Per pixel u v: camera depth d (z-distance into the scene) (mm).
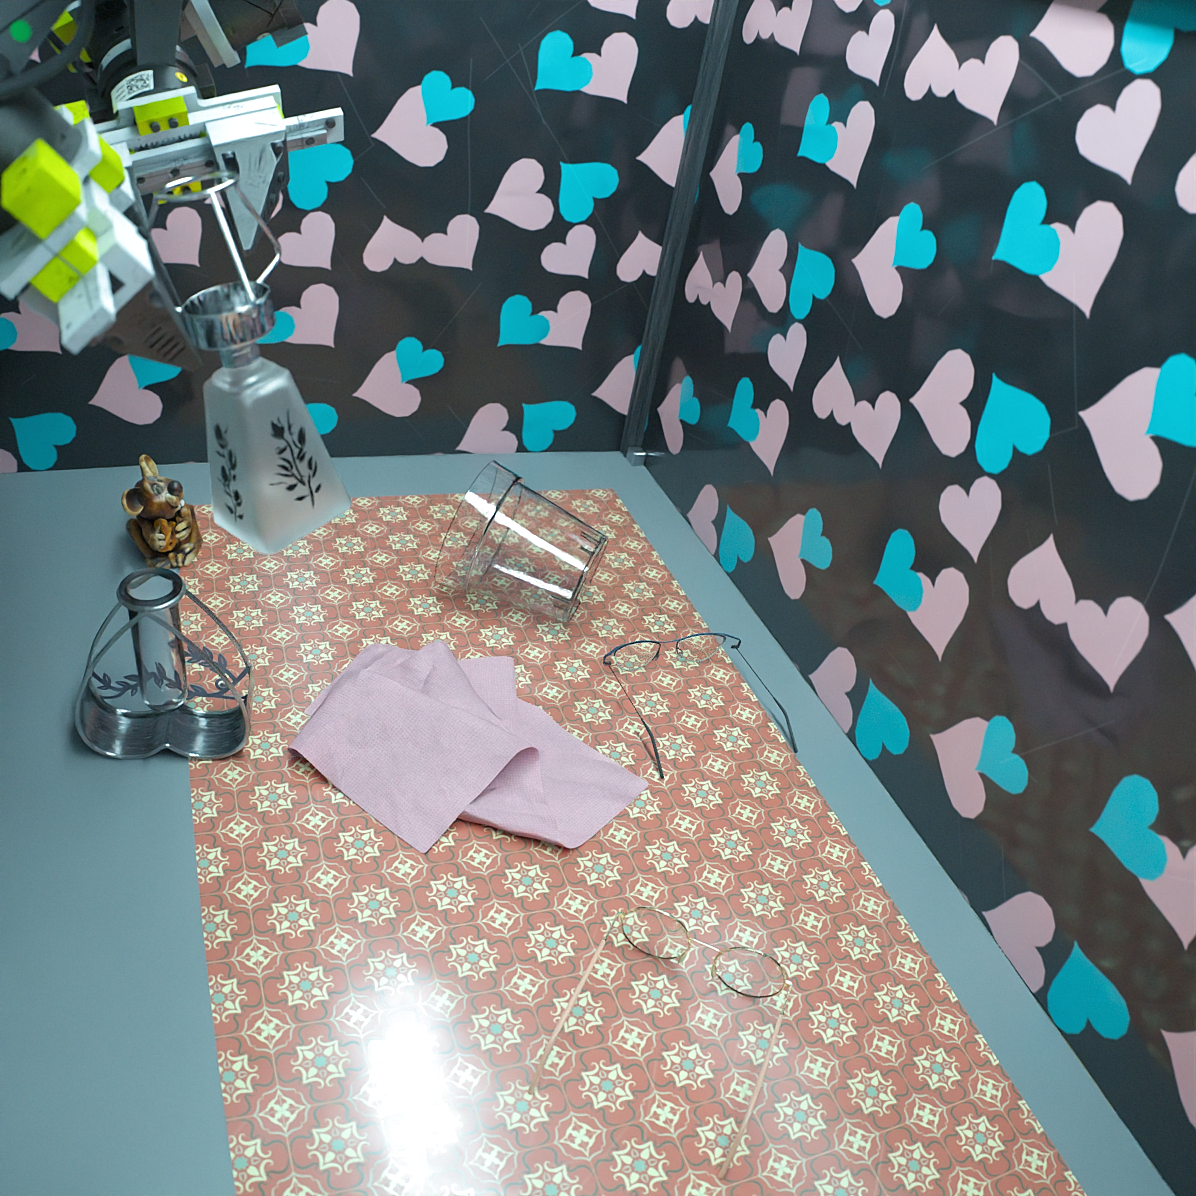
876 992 674
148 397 1019
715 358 1071
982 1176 567
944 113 705
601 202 1065
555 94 973
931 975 693
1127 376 584
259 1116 528
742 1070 609
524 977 641
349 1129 533
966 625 745
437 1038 593
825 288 874
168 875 650
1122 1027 613
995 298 683
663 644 963
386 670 854
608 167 1042
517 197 1030
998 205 668
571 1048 604
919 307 761
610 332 1170
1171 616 569
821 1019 650
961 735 758
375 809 731
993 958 715
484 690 852
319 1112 538
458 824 738
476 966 641
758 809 805
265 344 1033
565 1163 541
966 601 743
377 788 740
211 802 709
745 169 977
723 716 892
